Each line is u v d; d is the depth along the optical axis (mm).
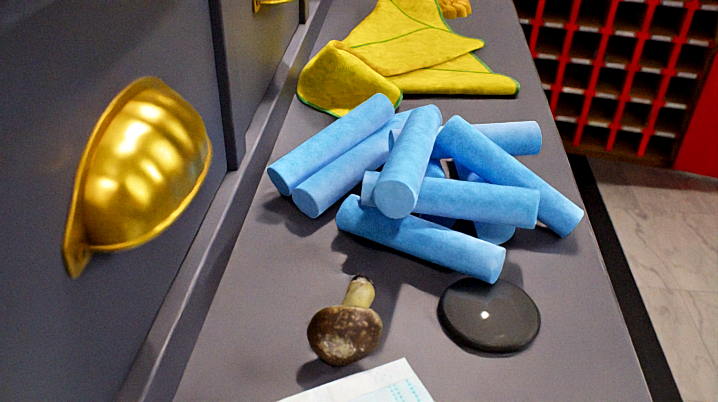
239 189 395
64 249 205
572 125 2124
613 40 1976
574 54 1872
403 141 371
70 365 218
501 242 402
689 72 1785
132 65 249
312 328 311
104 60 225
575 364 325
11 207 177
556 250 401
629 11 1909
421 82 575
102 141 224
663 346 1349
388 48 654
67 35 200
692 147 1850
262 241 401
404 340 336
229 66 366
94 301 232
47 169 194
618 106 1900
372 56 631
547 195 399
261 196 441
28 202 185
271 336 335
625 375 320
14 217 179
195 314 324
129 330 266
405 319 348
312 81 552
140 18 253
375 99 460
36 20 182
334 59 525
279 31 530
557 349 333
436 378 316
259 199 438
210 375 313
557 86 1920
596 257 396
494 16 765
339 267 382
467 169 440
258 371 316
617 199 1801
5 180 174
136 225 223
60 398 213
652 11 1723
